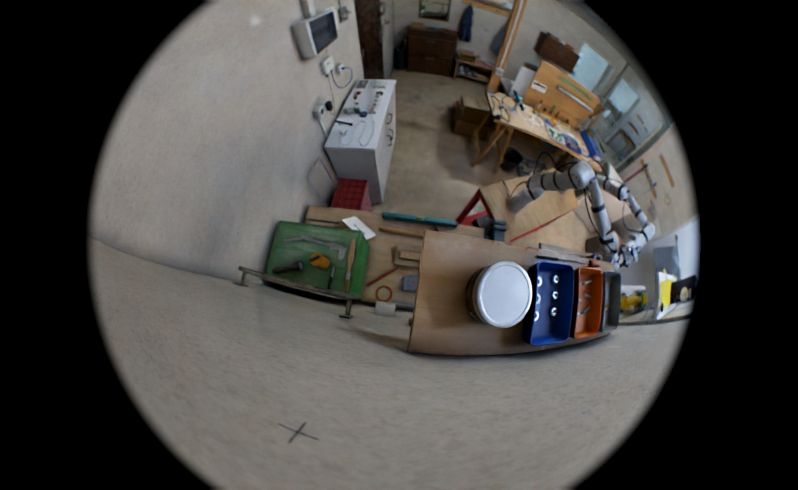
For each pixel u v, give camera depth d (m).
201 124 0.299
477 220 1.657
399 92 2.488
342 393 0.112
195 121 0.271
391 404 0.108
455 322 0.258
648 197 0.870
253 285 0.639
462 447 0.057
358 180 1.350
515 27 0.613
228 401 0.053
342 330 0.329
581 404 0.057
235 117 0.427
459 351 0.246
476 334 0.252
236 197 0.558
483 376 0.165
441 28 1.785
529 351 0.238
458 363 0.214
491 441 0.057
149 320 0.059
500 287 0.221
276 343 0.175
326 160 1.290
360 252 0.835
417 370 0.184
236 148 0.491
